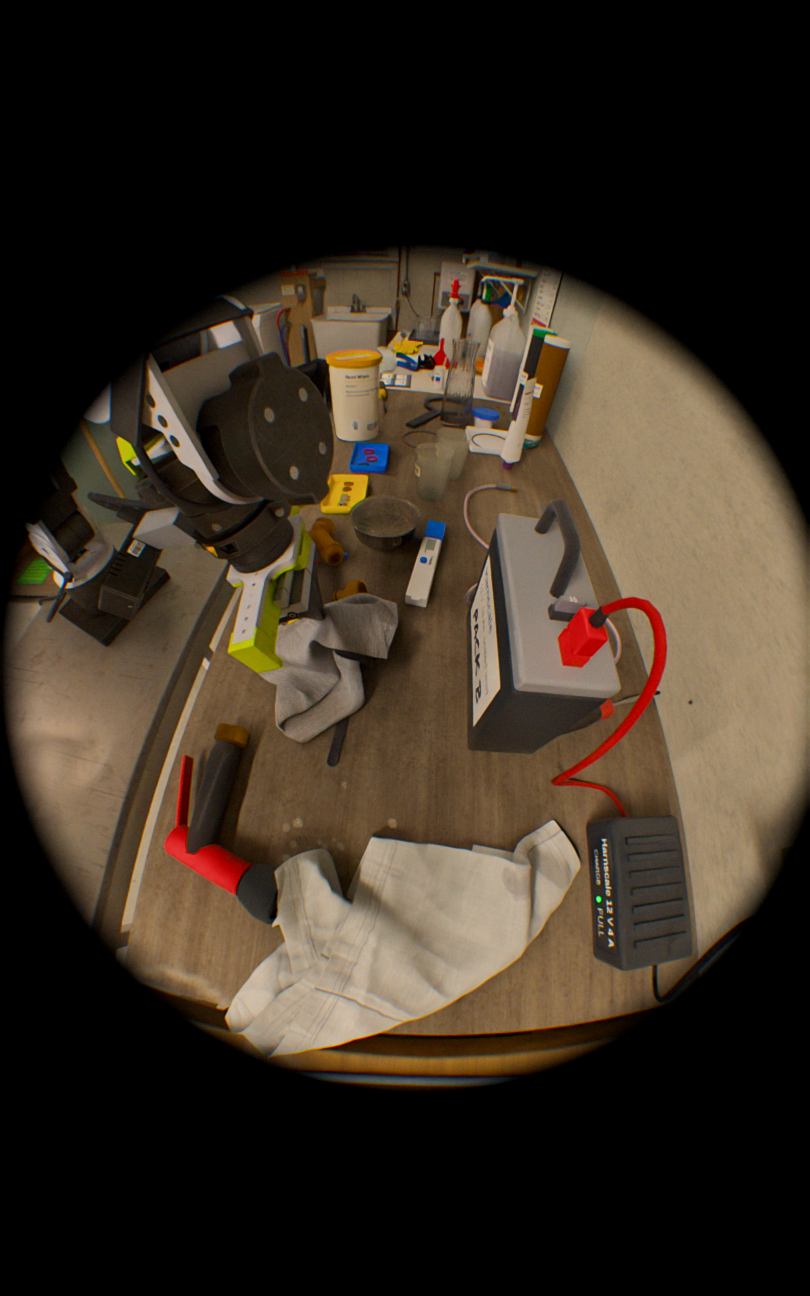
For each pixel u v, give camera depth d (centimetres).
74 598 34.1
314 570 28.1
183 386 10.8
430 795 31.9
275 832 28.8
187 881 25.5
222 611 46.3
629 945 21.2
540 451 73.1
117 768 29.5
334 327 197.0
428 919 25.7
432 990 21.9
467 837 30.0
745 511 26.0
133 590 17.9
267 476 12.8
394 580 45.9
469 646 38.7
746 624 26.5
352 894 26.5
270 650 20.6
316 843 28.7
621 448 48.6
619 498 50.1
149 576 19.2
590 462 59.8
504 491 60.8
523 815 31.4
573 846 30.0
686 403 32.3
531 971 24.0
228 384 12.8
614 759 34.9
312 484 15.4
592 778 33.7
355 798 31.1
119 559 17.6
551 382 63.1
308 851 26.8
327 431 15.4
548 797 32.4
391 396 85.6
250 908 22.2
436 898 26.6
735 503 27.2
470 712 34.5
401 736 34.7
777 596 22.9
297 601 24.2
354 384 56.2
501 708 24.1
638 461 44.2
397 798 31.5
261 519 19.0
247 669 37.2
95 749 30.1
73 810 26.4
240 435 11.5
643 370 39.9
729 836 25.3
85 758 29.4
